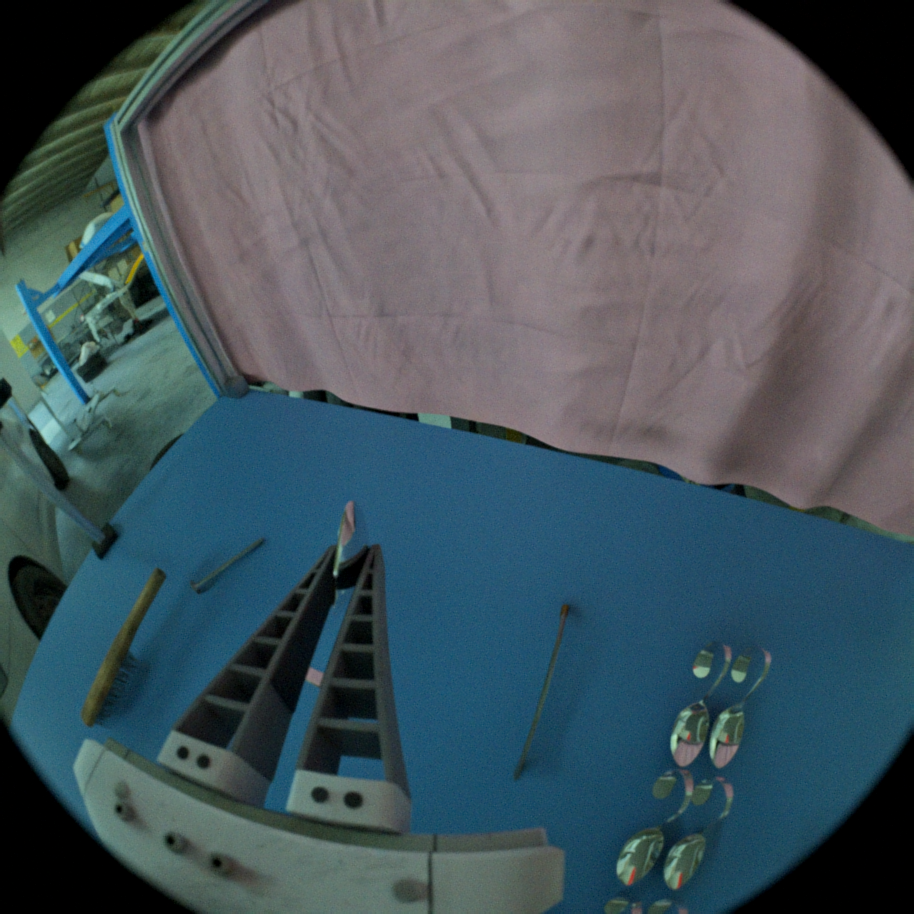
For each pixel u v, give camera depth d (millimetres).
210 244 417
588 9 91
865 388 192
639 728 219
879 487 244
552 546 359
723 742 184
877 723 105
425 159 254
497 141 220
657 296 269
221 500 448
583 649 280
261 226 370
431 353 441
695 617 278
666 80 122
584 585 324
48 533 1069
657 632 277
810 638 220
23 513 857
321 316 443
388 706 82
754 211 168
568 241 261
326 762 68
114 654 237
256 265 423
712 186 175
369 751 75
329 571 146
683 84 119
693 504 367
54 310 5448
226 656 291
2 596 398
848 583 240
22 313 4193
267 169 285
